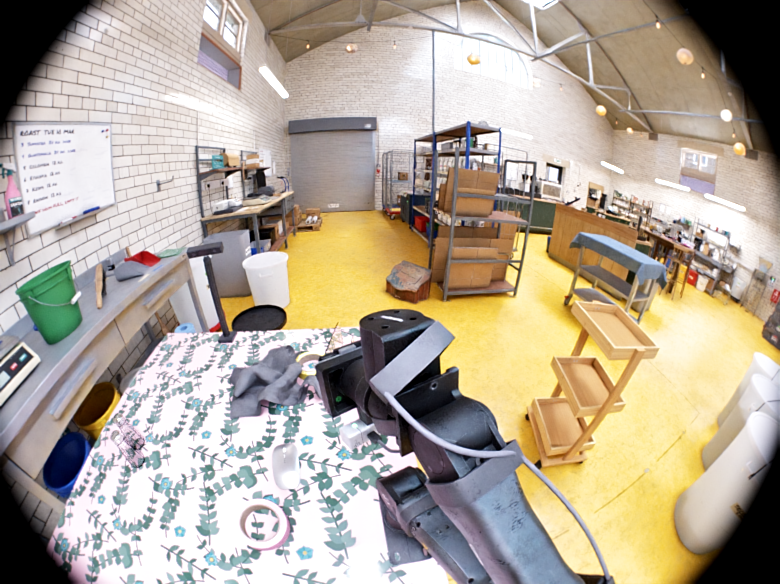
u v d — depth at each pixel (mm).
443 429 182
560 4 3054
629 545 490
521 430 1304
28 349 298
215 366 720
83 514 177
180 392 601
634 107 4843
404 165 7273
